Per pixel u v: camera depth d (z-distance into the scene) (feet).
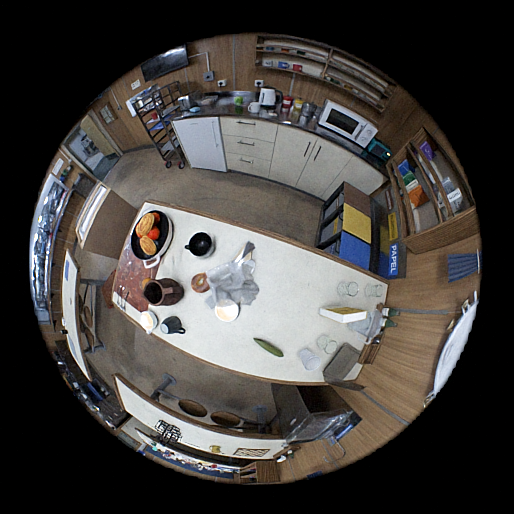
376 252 2.938
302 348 1.973
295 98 2.219
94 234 2.156
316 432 1.144
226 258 2.175
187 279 2.090
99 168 5.562
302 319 2.061
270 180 5.156
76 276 1.839
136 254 1.963
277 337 1.998
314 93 1.882
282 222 4.956
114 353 3.517
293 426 1.381
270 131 2.797
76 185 2.333
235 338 1.969
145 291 1.486
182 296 2.039
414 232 1.284
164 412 1.436
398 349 1.270
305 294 2.131
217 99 2.606
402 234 1.579
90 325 2.424
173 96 2.248
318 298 2.128
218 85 2.030
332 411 1.344
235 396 3.731
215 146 3.755
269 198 5.107
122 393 1.319
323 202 5.218
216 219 2.278
